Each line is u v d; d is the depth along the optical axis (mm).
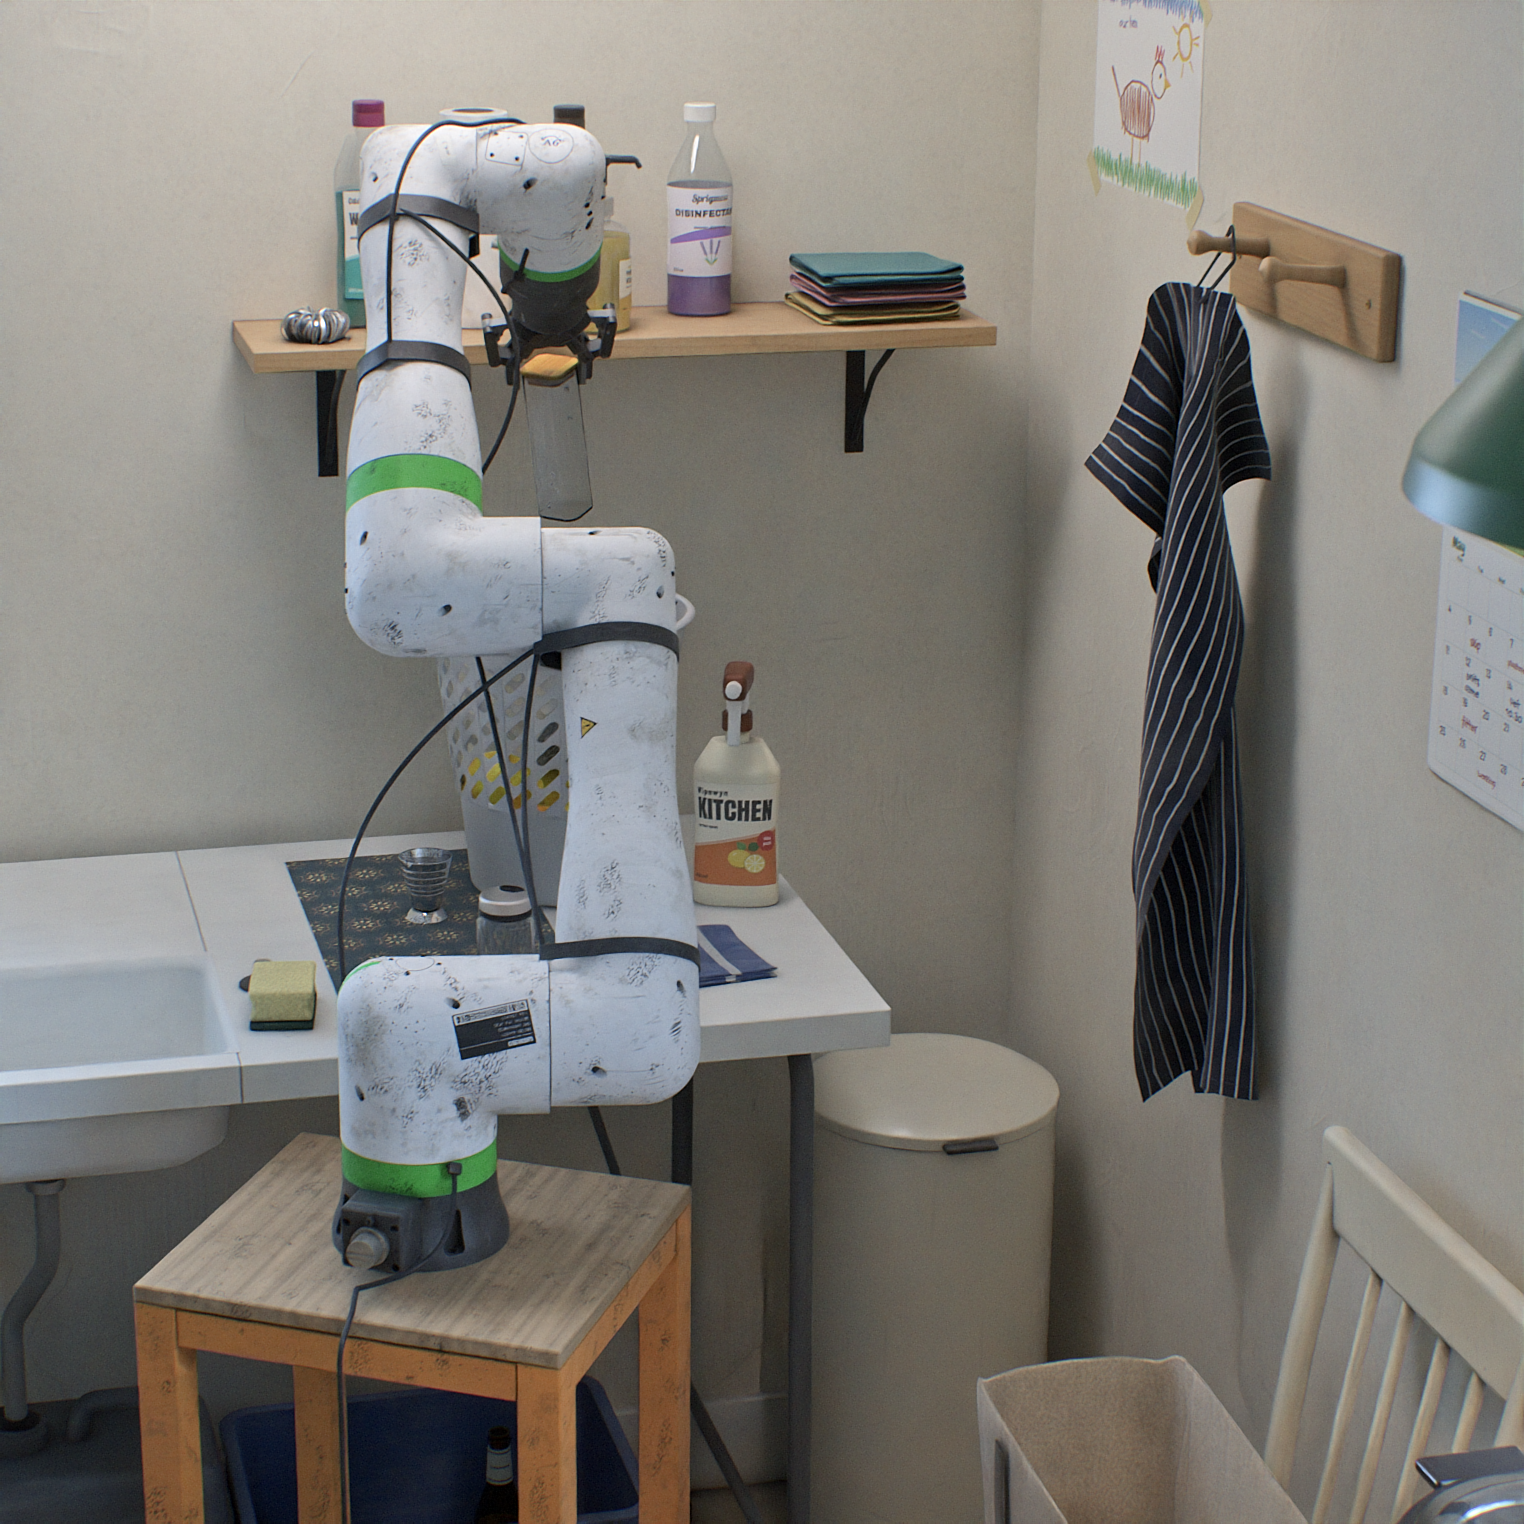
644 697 2953
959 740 3954
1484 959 2824
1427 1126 2952
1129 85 3484
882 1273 3697
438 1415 3831
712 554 3812
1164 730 3187
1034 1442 2953
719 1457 3795
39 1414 3539
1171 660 3169
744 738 3516
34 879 3619
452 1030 2827
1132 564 3570
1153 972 3345
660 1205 3007
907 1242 3678
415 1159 2852
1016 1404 2941
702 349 3533
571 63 3614
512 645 2994
